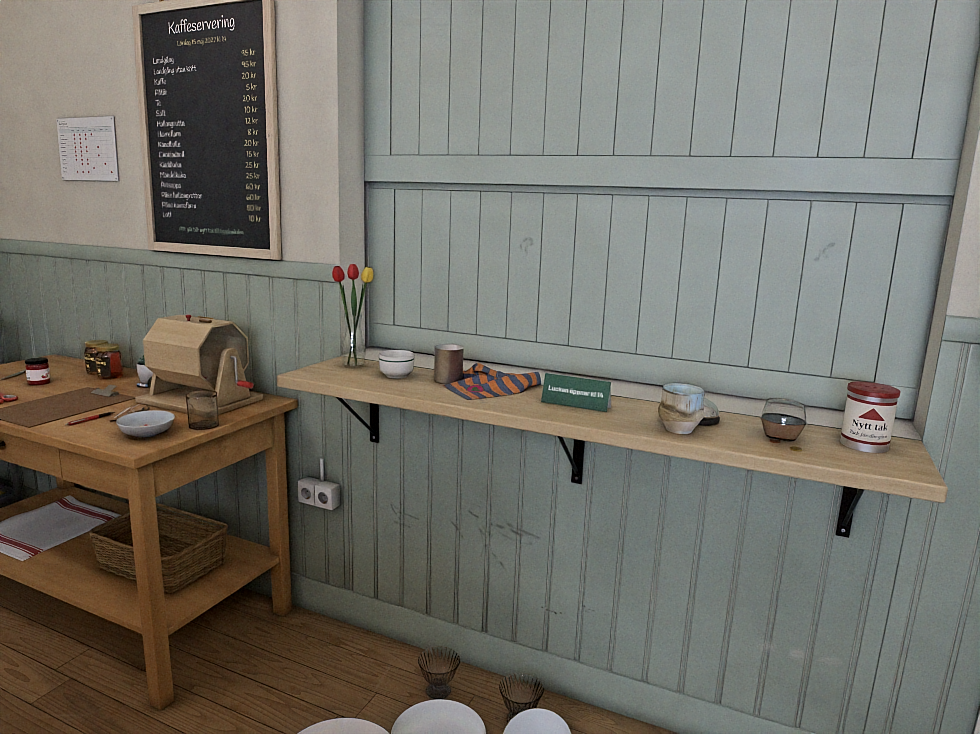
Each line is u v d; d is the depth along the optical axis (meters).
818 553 1.539
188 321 1.953
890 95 1.422
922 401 1.453
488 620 1.961
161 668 1.760
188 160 2.088
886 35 1.404
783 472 1.269
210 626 2.142
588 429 1.417
